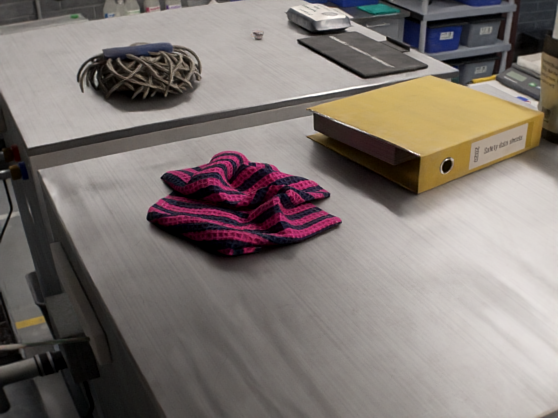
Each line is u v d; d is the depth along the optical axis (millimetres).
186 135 1486
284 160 1293
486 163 1262
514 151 1299
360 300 941
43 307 2778
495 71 5998
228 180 1217
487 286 963
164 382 808
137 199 1174
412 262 1015
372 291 957
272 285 971
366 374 819
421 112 1313
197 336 879
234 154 1247
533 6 5993
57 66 1758
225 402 781
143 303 936
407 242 1060
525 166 1270
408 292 954
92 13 4424
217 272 997
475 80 3537
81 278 1086
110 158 1305
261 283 975
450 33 5197
